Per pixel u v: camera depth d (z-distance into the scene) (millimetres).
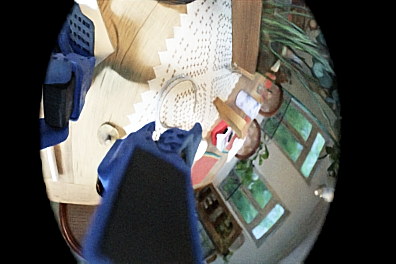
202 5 182
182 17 177
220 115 442
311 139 1471
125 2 107
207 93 351
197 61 262
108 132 195
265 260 1468
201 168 683
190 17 186
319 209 918
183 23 186
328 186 89
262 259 1527
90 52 94
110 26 113
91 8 70
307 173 2069
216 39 254
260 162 1990
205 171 769
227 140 511
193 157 96
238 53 262
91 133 176
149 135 68
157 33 172
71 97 53
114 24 116
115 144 70
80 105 68
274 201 1868
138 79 199
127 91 196
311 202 1141
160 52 196
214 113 440
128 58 164
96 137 189
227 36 267
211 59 284
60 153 126
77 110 67
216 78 341
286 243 1277
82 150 172
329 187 85
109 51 124
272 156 2047
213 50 270
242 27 203
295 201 1438
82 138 163
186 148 84
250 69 253
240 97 473
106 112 184
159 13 151
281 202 1742
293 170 1631
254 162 2323
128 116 223
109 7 95
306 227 1036
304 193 1324
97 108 165
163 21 165
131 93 204
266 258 1472
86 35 78
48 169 103
